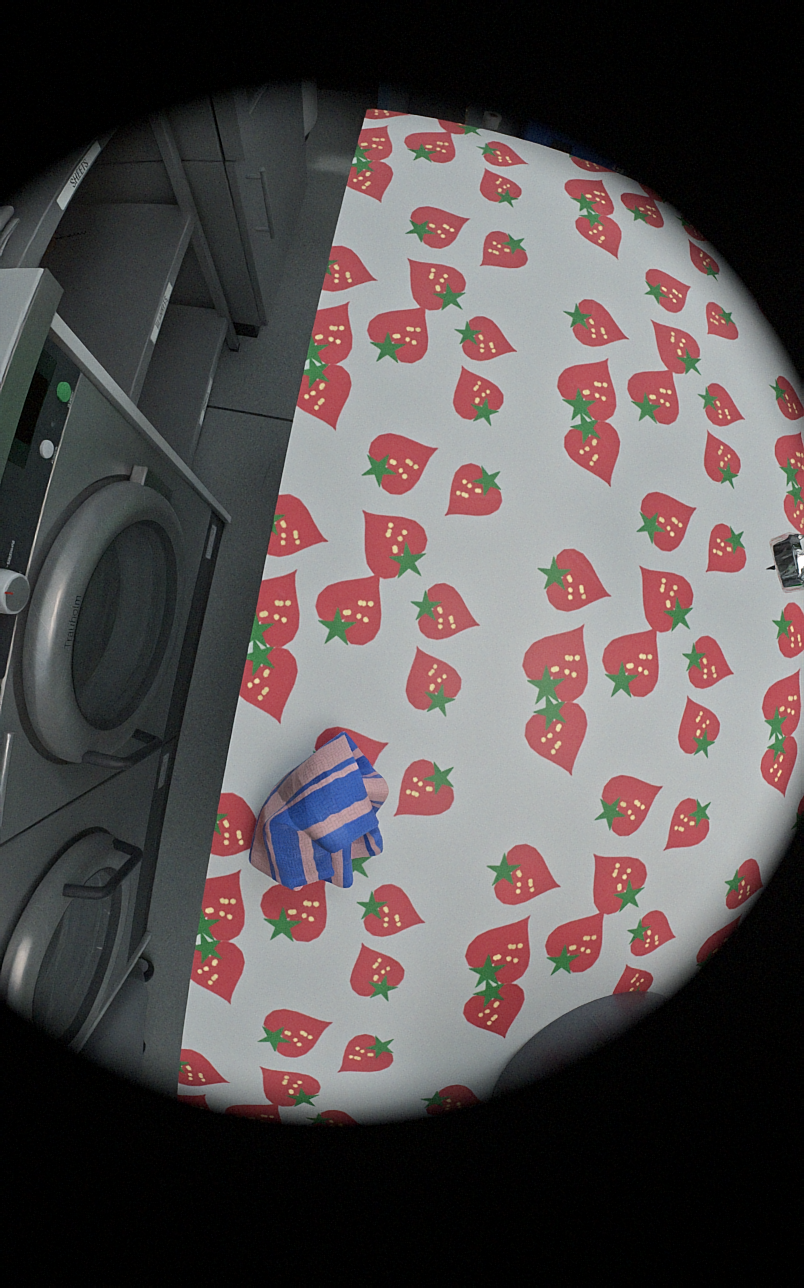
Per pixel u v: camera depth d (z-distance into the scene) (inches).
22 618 20.16
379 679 16.18
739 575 16.46
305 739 16.02
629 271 17.49
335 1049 15.09
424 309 17.28
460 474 16.75
